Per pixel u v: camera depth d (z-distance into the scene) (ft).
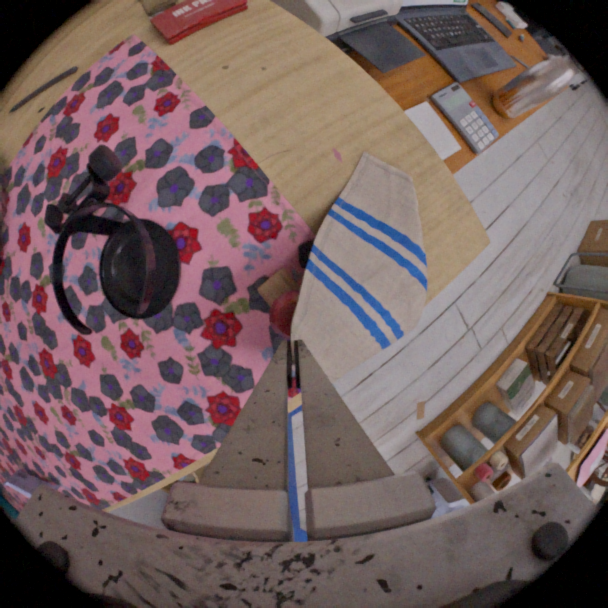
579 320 3.196
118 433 0.703
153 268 0.456
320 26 0.719
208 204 0.636
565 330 3.136
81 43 0.461
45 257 0.604
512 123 1.158
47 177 0.562
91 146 0.570
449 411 4.024
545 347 3.334
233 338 0.688
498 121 1.153
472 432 3.962
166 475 0.738
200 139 0.607
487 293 3.896
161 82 0.560
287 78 0.598
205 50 0.556
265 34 0.561
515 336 4.084
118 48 0.504
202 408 0.708
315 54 0.587
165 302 0.640
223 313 0.677
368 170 0.649
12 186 0.538
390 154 0.652
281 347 0.389
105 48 0.495
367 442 0.188
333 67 0.599
